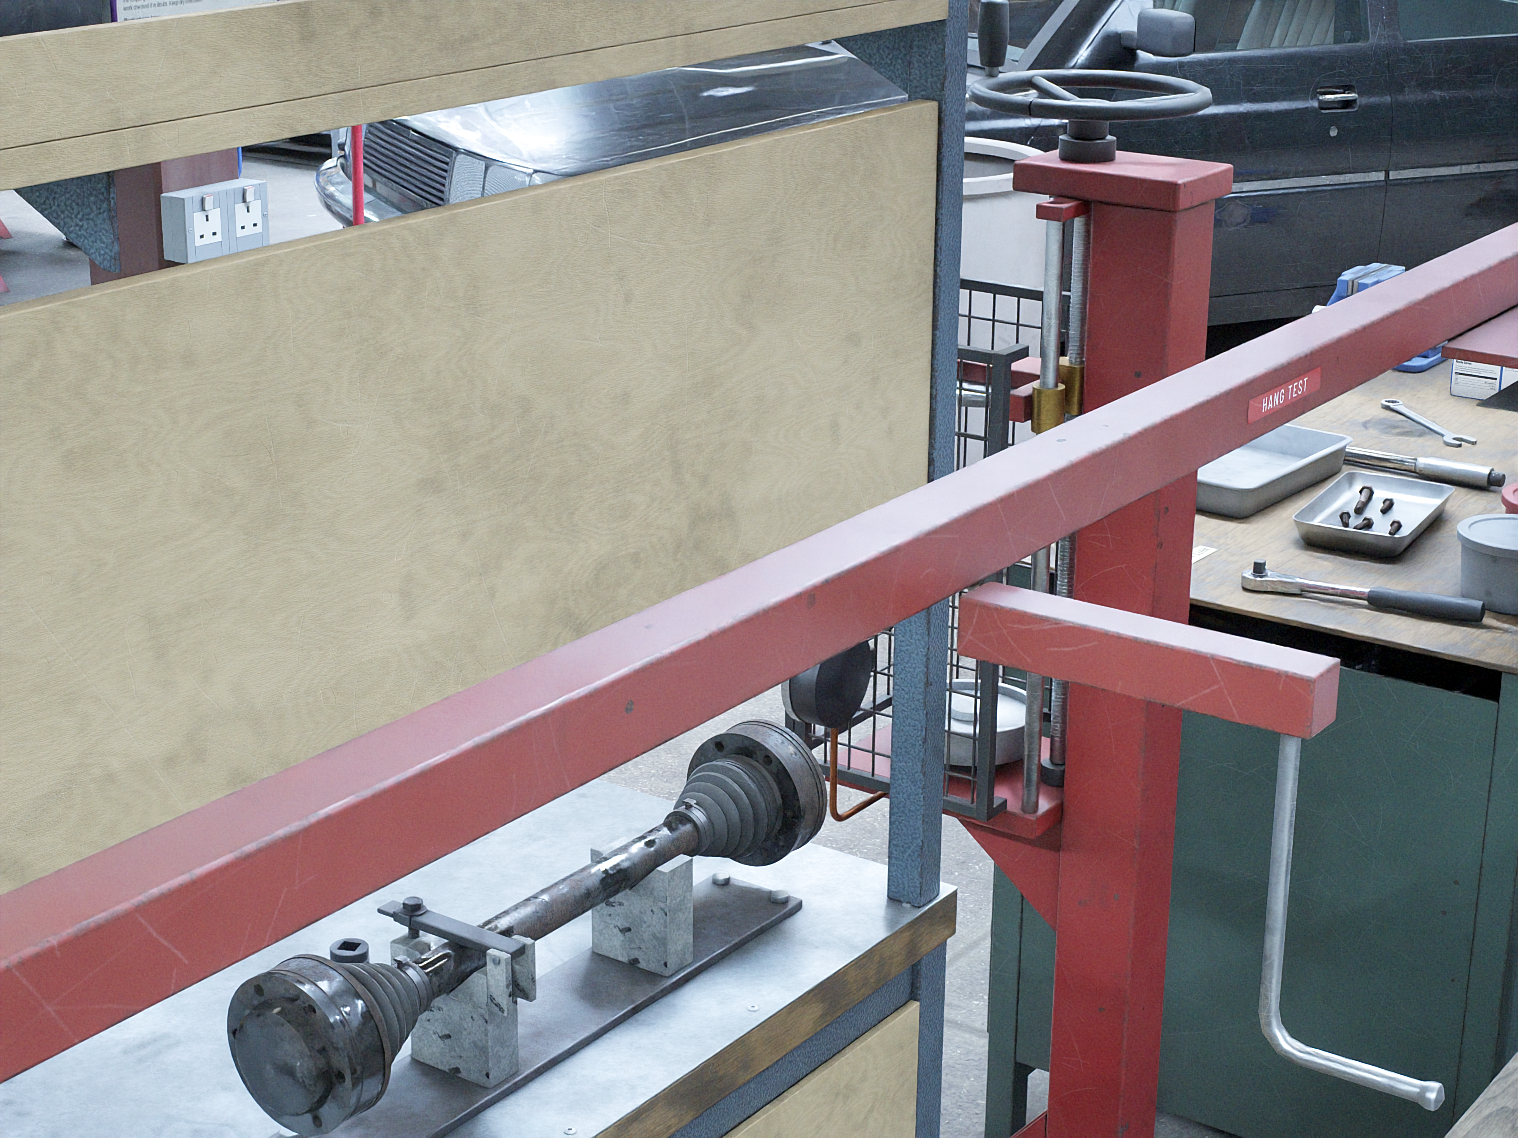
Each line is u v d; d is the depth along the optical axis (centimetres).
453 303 138.9
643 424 155.0
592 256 147.9
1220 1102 308.9
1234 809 297.4
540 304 144.9
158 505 124.1
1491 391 373.5
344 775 91.5
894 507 122.0
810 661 112.6
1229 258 666.5
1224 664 114.9
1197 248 251.3
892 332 176.4
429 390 138.6
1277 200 666.5
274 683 133.1
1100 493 132.7
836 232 168.3
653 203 151.7
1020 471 127.8
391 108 131.5
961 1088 346.3
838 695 261.7
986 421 253.1
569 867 200.9
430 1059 170.0
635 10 146.2
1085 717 266.2
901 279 176.1
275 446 129.9
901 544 117.2
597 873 177.4
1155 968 276.5
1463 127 684.5
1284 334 155.5
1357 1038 295.8
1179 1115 312.8
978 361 251.3
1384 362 162.2
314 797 89.7
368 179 680.3
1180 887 304.4
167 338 122.6
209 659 128.9
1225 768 296.8
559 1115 165.9
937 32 174.4
